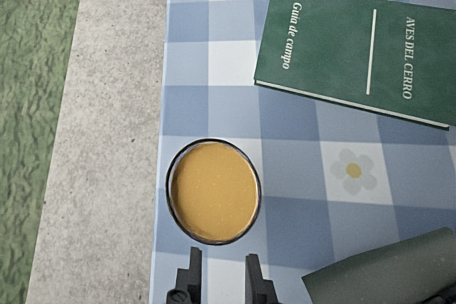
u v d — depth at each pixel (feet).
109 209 3.741
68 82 4.496
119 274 3.465
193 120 1.530
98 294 3.434
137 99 4.190
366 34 1.436
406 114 1.283
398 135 1.333
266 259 1.263
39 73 4.651
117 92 4.286
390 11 1.453
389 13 1.451
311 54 1.452
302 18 1.526
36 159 4.158
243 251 1.288
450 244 1.073
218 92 1.557
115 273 3.477
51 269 3.621
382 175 1.291
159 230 1.379
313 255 1.237
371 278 1.064
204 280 1.278
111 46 4.577
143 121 4.061
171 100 1.590
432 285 1.040
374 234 1.224
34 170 4.107
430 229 1.196
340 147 1.360
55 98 4.442
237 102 1.520
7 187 4.094
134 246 3.539
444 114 1.256
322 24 1.495
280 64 1.463
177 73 1.638
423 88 1.306
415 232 1.202
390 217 1.234
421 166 1.276
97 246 3.616
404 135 1.329
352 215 1.261
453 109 1.256
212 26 1.699
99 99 4.301
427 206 1.224
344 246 1.229
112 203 3.759
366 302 1.039
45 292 3.545
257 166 1.397
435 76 1.314
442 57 1.336
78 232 3.713
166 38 1.730
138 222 3.624
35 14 5.212
